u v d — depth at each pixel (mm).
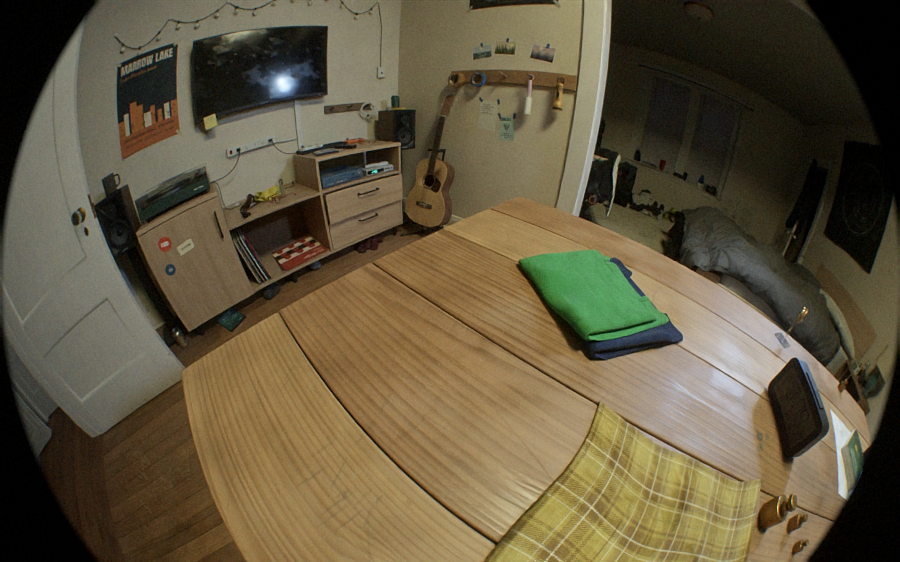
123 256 674
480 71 1286
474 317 280
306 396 188
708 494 94
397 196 1737
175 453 492
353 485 136
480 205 1833
